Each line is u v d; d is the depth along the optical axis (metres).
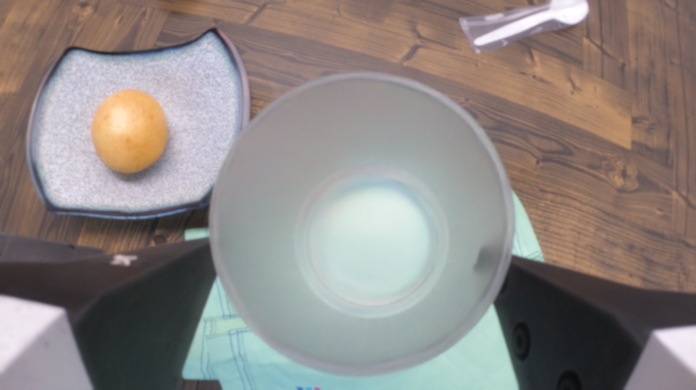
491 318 0.280
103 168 0.262
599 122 0.320
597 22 0.343
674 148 0.324
